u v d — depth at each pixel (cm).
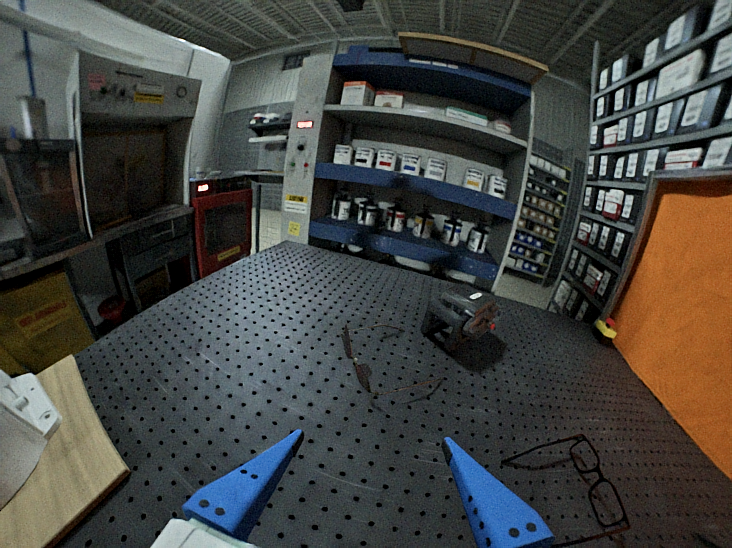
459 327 37.3
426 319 43.6
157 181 117.6
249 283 52.6
